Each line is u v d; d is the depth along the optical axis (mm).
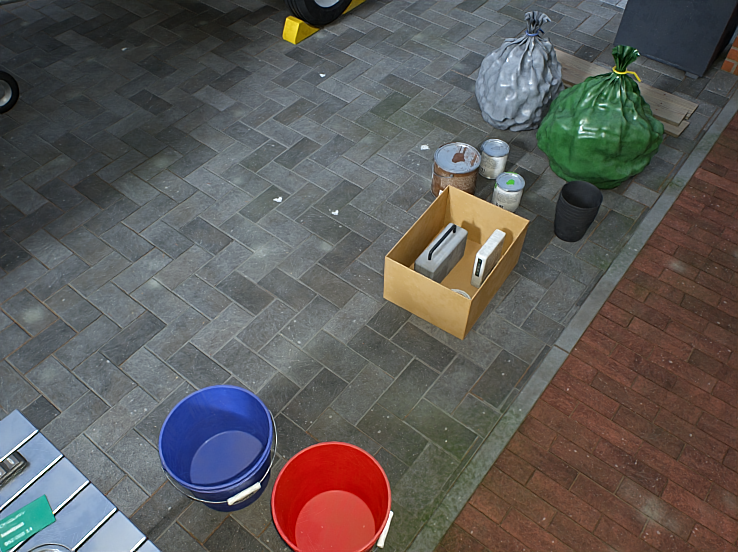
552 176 2637
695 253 2371
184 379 2022
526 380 2025
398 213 2496
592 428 1919
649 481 1816
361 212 2498
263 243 2390
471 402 1973
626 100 2356
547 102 2707
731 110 2929
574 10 3502
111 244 2384
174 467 1660
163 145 2750
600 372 2043
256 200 2537
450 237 2218
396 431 1910
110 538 1014
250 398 1715
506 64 2621
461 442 1888
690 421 1936
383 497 1593
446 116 2891
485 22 3414
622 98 2347
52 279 2275
